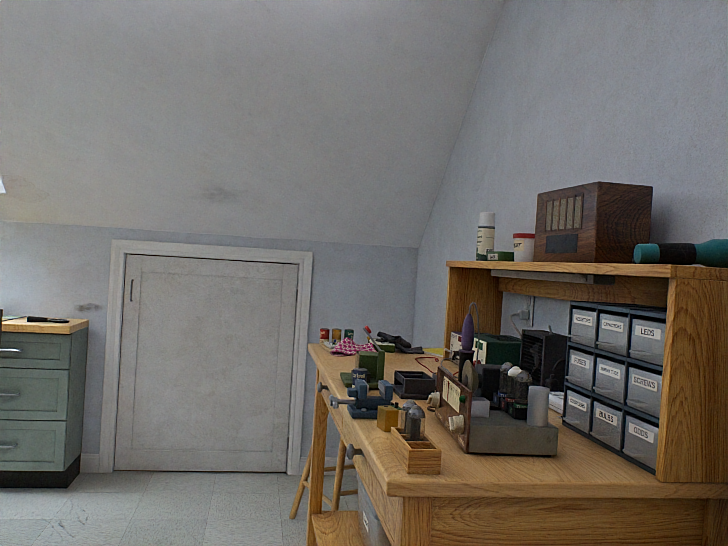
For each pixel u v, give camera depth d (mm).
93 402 3225
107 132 2772
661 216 1379
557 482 971
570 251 1394
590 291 1583
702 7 1287
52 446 2903
